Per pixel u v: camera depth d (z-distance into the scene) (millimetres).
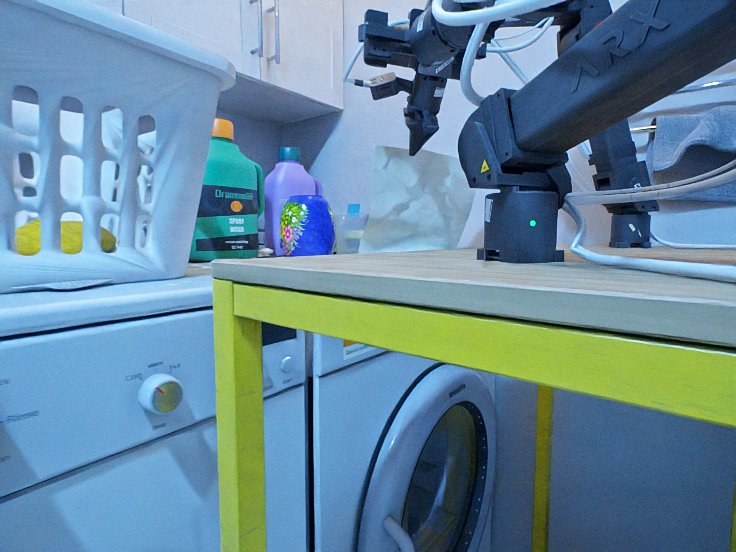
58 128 402
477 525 991
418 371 816
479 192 1186
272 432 531
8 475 320
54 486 348
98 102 425
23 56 372
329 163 1515
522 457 1165
